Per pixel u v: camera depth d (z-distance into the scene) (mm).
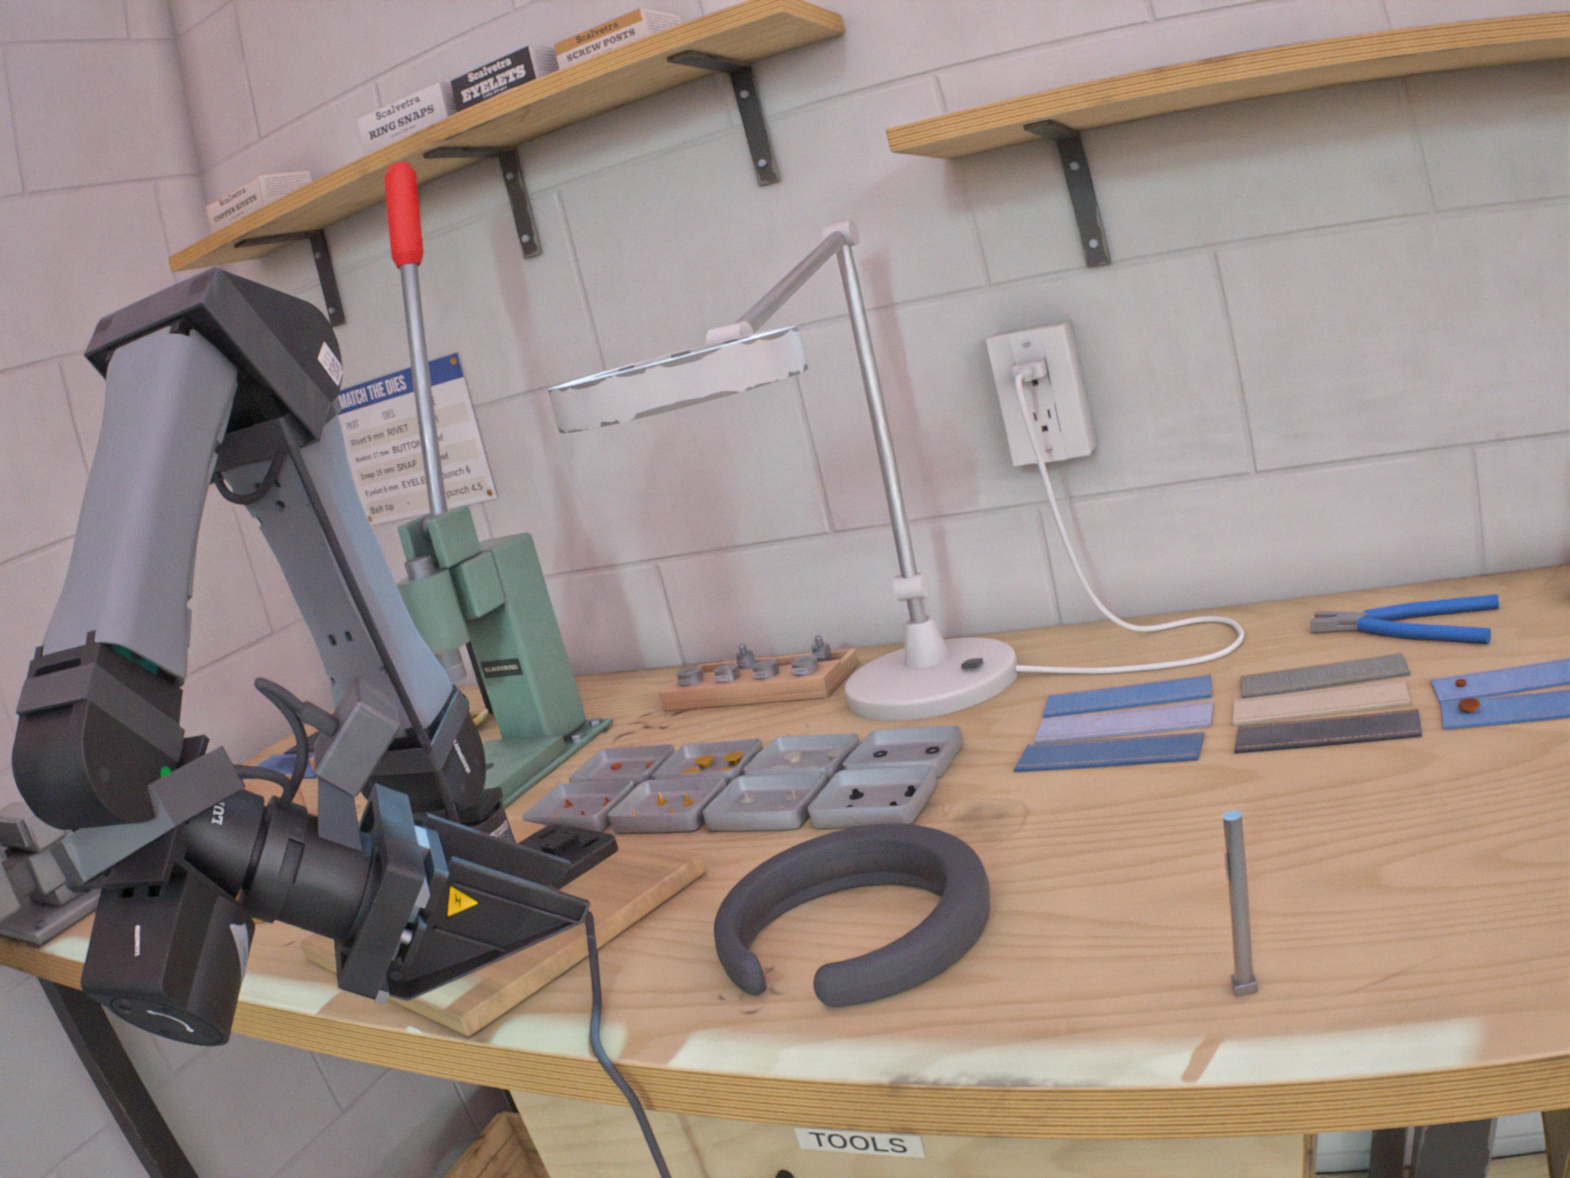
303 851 510
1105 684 917
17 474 1090
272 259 1334
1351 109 838
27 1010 1006
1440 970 458
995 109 805
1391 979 466
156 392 501
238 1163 1209
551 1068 600
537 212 1171
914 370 1071
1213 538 1007
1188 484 1002
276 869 497
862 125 1014
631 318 1168
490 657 1070
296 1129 1303
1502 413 862
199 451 517
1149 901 599
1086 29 906
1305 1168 487
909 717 953
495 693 1081
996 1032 526
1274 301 920
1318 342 915
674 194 1107
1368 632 860
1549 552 877
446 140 1023
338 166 1253
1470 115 794
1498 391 859
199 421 519
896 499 980
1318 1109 426
